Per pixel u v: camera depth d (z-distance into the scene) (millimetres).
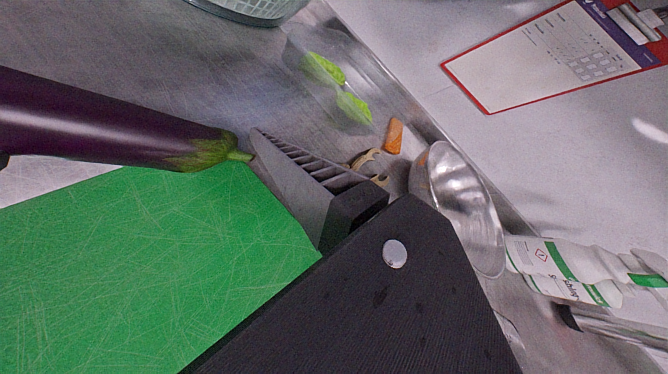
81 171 122
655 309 426
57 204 104
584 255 332
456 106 461
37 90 72
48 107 70
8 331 80
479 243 291
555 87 350
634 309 448
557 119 376
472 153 488
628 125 332
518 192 471
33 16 152
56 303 89
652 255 304
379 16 464
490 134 448
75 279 95
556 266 339
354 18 498
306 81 333
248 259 140
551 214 453
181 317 108
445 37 414
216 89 215
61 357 83
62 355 83
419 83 482
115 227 112
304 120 274
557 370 299
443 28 409
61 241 99
